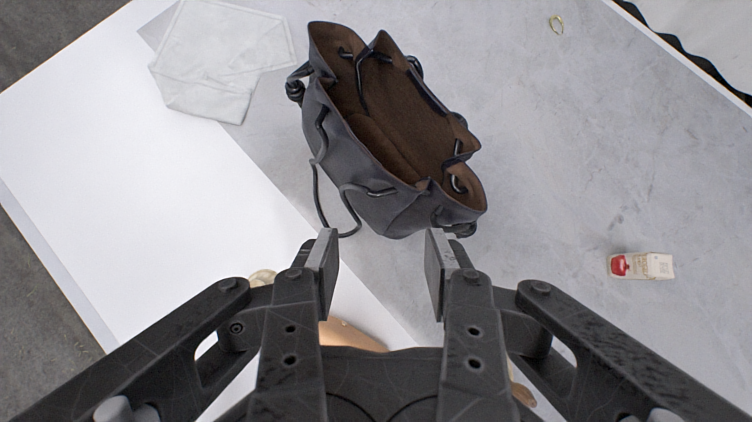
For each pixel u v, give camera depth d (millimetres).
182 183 670
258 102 703
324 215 651
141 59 730
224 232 648
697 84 699
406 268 627
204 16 747
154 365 68
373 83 562
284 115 696
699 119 683
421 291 618
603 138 677
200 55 727
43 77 724
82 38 743
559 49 720
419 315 610
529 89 702
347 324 576
